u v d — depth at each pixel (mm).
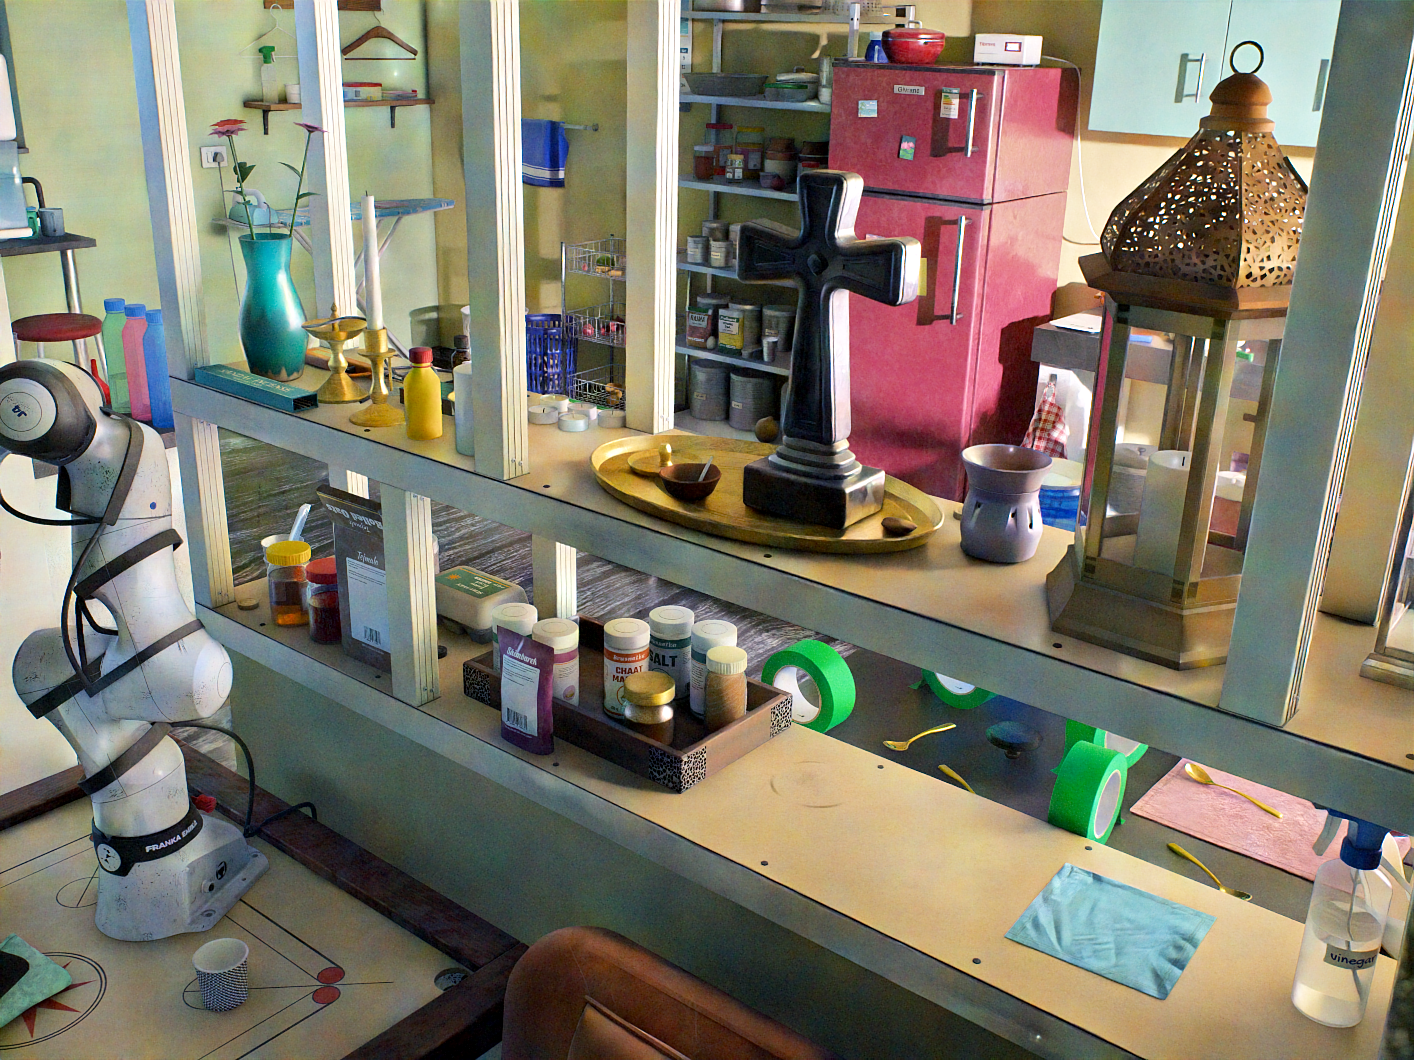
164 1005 1607
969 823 1594
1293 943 1401
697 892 1624
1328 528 1043
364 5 6344
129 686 1607
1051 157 4589
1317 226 968
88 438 1554
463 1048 1569
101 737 1648
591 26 6002
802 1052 1339
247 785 2029
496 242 1497
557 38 6142
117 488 1572
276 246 1911
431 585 1789
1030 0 4746
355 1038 1565
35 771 3129
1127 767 1819
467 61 1454
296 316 1952
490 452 1593
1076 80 4595
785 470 1485
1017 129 4361
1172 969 1356
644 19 1619
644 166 1677
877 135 4483
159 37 1821
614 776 1671
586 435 1772
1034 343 4465
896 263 1355
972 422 4610
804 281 1425
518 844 1824
